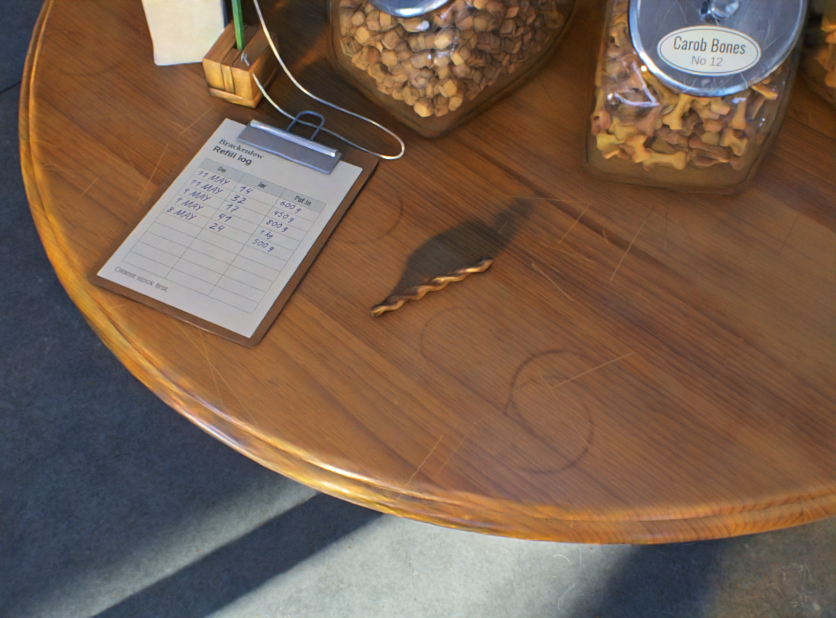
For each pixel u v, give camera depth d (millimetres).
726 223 858
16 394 1576
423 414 733
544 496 698
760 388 760
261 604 1395
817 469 722
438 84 866
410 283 804
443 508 697
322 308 786
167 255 805
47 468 1504
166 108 911
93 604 1387
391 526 1471
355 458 709
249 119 904
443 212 852
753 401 753
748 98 833
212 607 1390
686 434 733
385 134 905
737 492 707
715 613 1419
